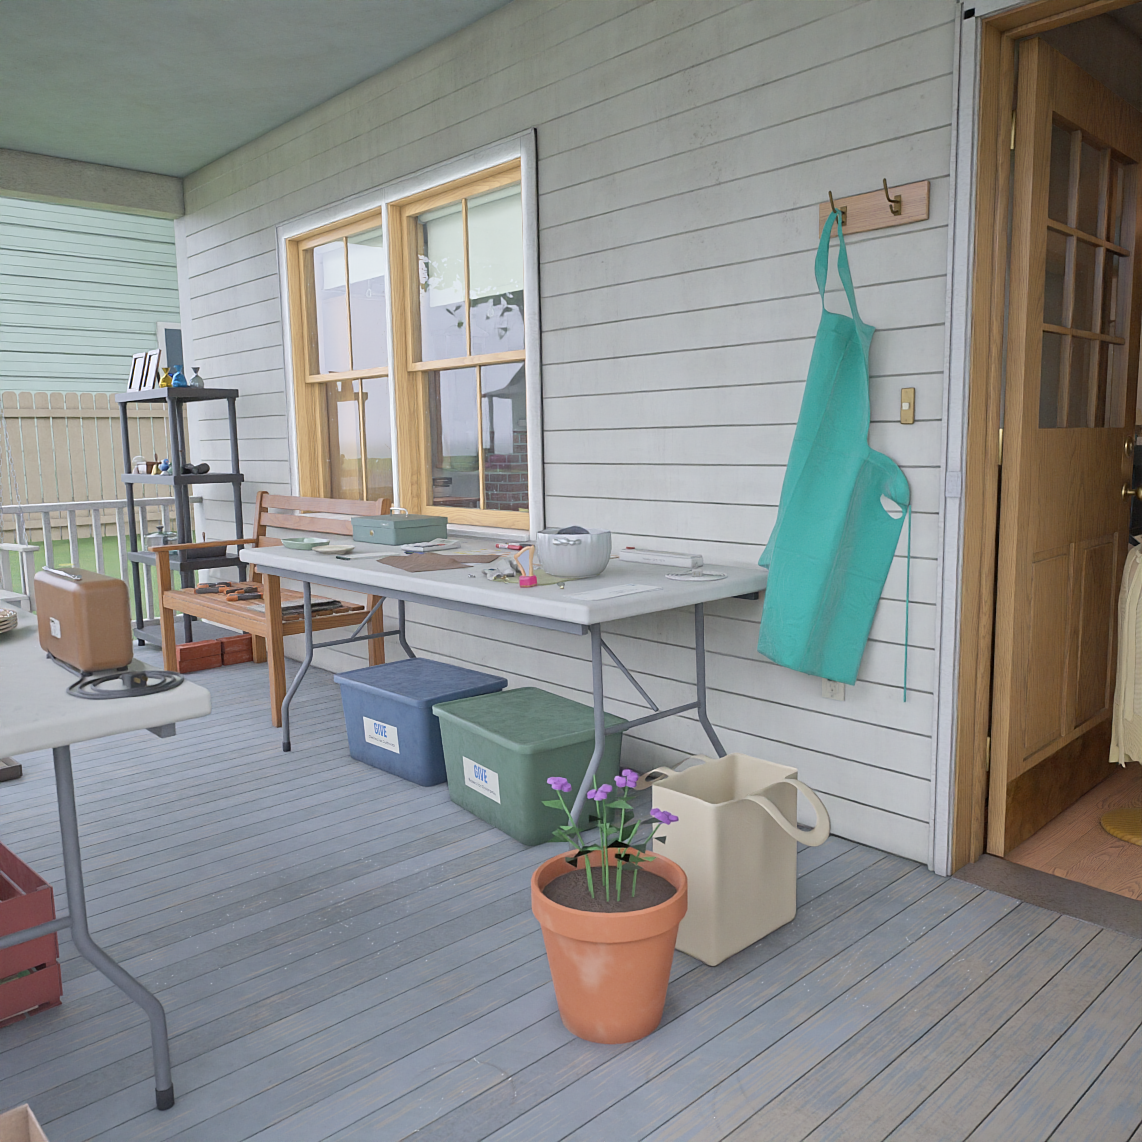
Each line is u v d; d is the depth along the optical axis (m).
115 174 5.205
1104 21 3.116
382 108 3.955
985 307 2.315
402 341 4.083
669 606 2.379
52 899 1.932
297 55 3.754
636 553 2.947
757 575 2.629
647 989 1.787
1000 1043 1.784
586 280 3.204
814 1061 1.742
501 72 3.404
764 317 2.709
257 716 4.017
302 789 3.159
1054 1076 1.690
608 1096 1.659
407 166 3.870
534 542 3.536
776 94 2.608
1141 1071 1.699
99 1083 1.716
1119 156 2.782
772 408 2.721
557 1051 1.783
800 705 2.755
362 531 3.678
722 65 2.725
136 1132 1.591
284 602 4.166
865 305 2.481
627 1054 1.771
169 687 1.501
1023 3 2.120
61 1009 1.944
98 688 1.519
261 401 5.018
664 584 2.494
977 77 2.207
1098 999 1.917
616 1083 1.692
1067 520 2.675
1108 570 2.975
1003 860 2.532
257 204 4.828
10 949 1.884
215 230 5.207
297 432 4.768
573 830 1.802
